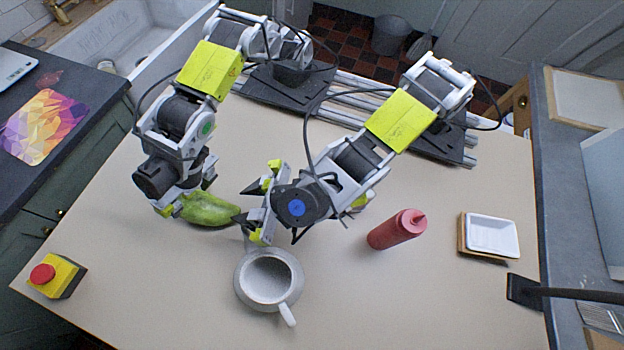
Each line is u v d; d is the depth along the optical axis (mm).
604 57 1761
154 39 1336
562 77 983
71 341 1092
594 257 654
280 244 582
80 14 1075
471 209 618
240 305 518
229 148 700
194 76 399
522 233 586
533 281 522
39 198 712
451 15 1942
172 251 570
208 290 531
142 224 598
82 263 549
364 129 404
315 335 489
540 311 498
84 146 802
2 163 674
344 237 589
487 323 493
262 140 713
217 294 528
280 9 1661
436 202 628
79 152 792
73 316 496
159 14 1315
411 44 2292
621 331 570
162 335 485
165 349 472
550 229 690
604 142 760
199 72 399
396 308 512
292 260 498
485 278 537
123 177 656
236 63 403
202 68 399
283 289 527
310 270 554
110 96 793
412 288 531
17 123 740
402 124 379
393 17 2104
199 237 587
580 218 707
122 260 556
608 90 946
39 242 771
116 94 810
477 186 649
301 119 747
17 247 707
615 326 575
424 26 2113
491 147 708
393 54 2193
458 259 559
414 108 374
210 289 533
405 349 473
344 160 402
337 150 411
